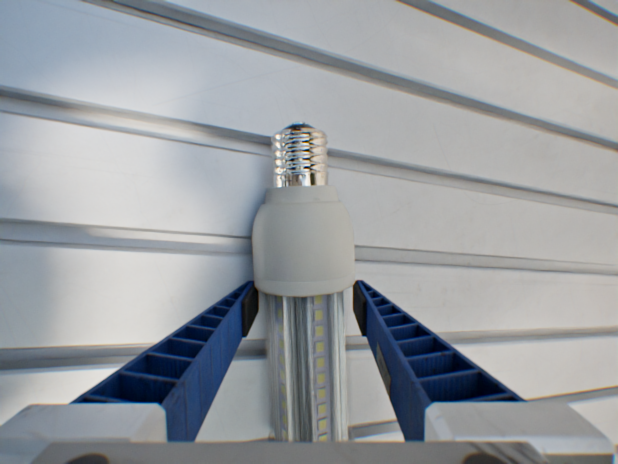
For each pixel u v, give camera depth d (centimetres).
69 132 14.2
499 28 23.3
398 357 8.6
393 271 20.5
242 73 16.9
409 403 7.7
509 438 5.4
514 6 23.7
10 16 13.4
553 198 27.5
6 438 5.5
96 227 14.8
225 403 16.9
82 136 14.4
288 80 17.7
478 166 22.8
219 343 10.4
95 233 15.7
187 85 15.9
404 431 8.1
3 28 13.4
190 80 16.0
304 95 18.1
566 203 28.1
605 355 28.7
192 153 16.1
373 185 19.8
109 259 14.9
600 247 28.0
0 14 13.3
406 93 20.5
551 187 25.6
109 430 5.6
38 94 13.9
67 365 14.6
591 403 28.1
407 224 20.8
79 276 14.5
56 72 14.0
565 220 26.3
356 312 15.3
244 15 16.8
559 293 26.3
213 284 16.6
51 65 14.0
